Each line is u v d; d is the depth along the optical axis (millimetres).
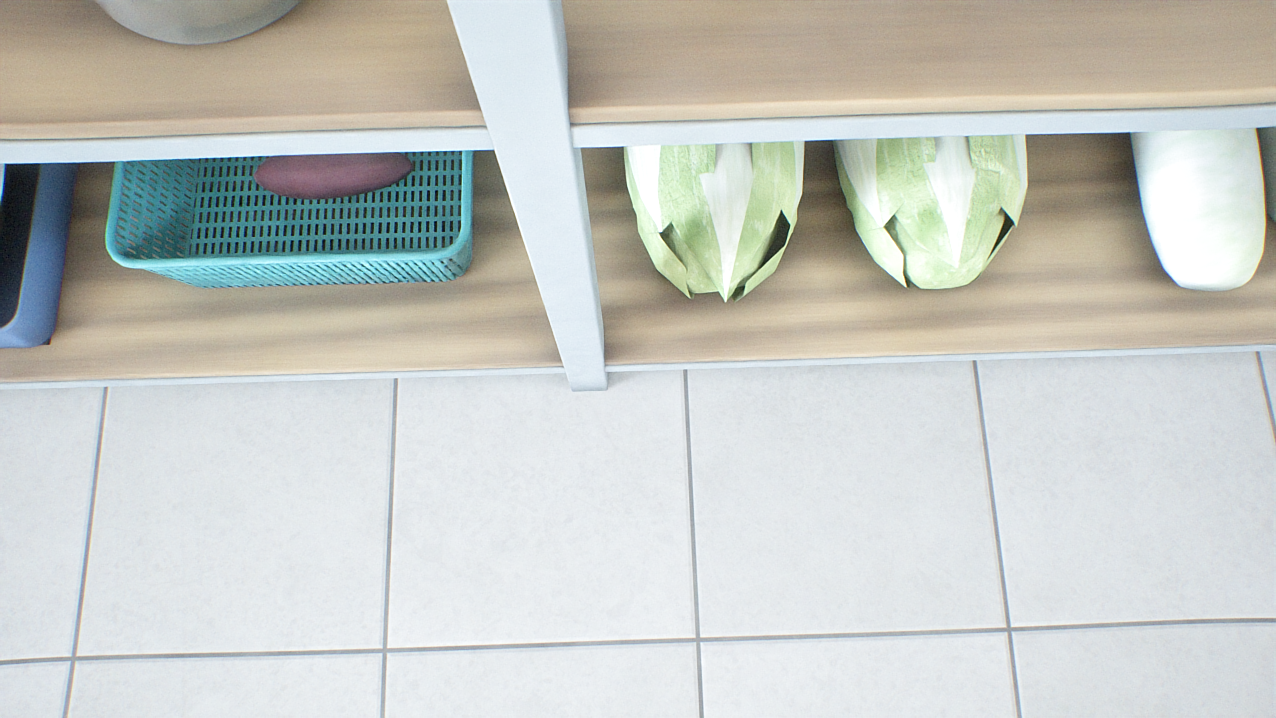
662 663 829
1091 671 826
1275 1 405
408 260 734
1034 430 884
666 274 779
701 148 717
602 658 830
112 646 833
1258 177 761
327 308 812
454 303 813
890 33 402
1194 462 876
